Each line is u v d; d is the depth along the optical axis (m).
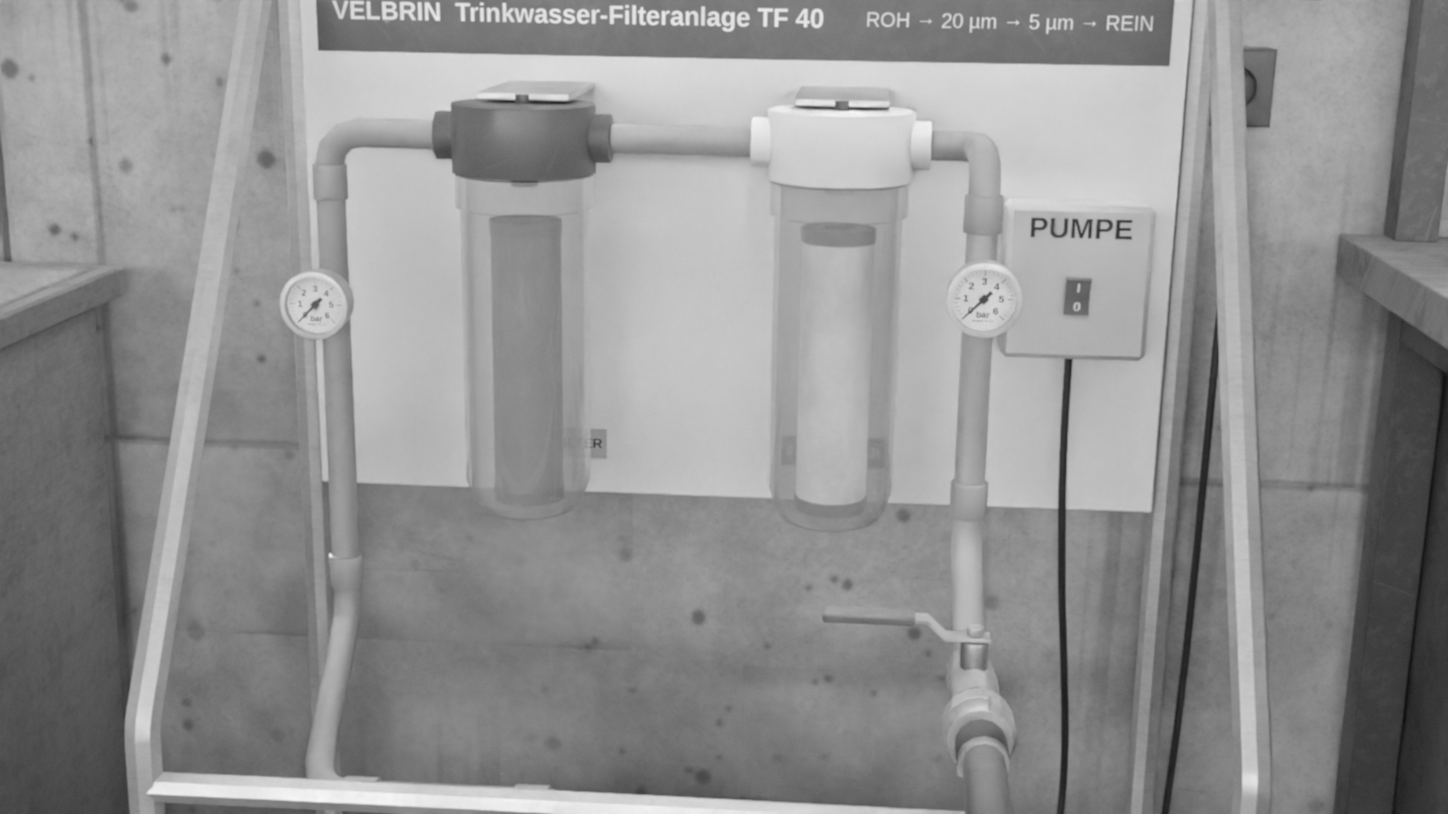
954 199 1.649
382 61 1.661
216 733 1.986
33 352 1.651
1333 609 1.846
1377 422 1.727
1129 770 1.799
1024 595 1.869
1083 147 1.628
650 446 1.732
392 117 1.673
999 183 1.398
